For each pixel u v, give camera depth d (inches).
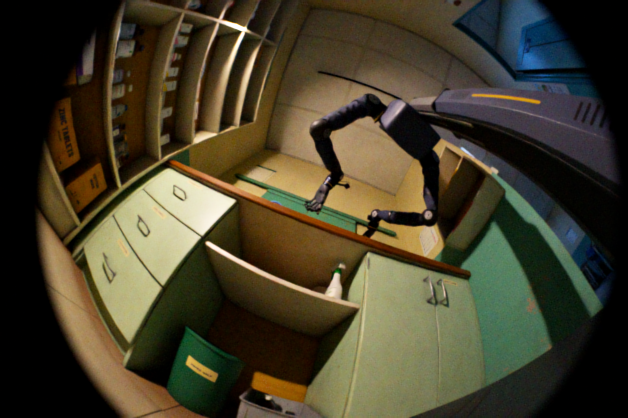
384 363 13.12
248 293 24.68
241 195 27.20
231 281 23.94
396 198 100.85
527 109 2.84
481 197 26.06
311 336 31.18
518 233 17.39
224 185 27.54
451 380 9.52
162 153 25.66
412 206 75.93
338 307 20.84
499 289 17.81
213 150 55.86
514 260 16.60
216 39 23.24
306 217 28.01
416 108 25.56
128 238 11.27
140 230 13.70
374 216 38.11
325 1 38.36
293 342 28.77
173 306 12.63
